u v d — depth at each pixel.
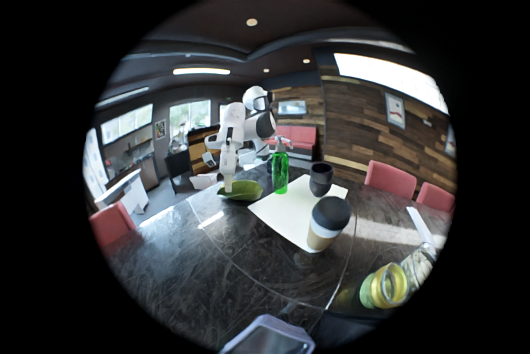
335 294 0.050
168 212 0.223
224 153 0.241
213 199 0.325
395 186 0.246
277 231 0.218
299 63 1.644
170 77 0.772
